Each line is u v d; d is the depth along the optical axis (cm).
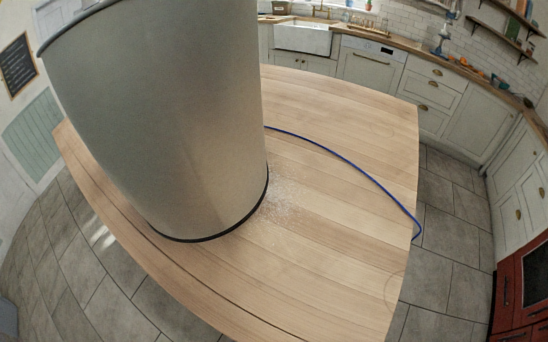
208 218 25.7
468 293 94.6
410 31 155.1
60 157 153.4
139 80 10.8
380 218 32.1
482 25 96.2
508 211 103.5
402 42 136.2
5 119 59.1
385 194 35.2
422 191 150.0
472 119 138.3
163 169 17.2
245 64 17.1
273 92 57.2
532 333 31.0
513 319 52.0
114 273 100.2
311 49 168.7
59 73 7.4
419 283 104.4
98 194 33.2
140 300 92.9
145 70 10.5
